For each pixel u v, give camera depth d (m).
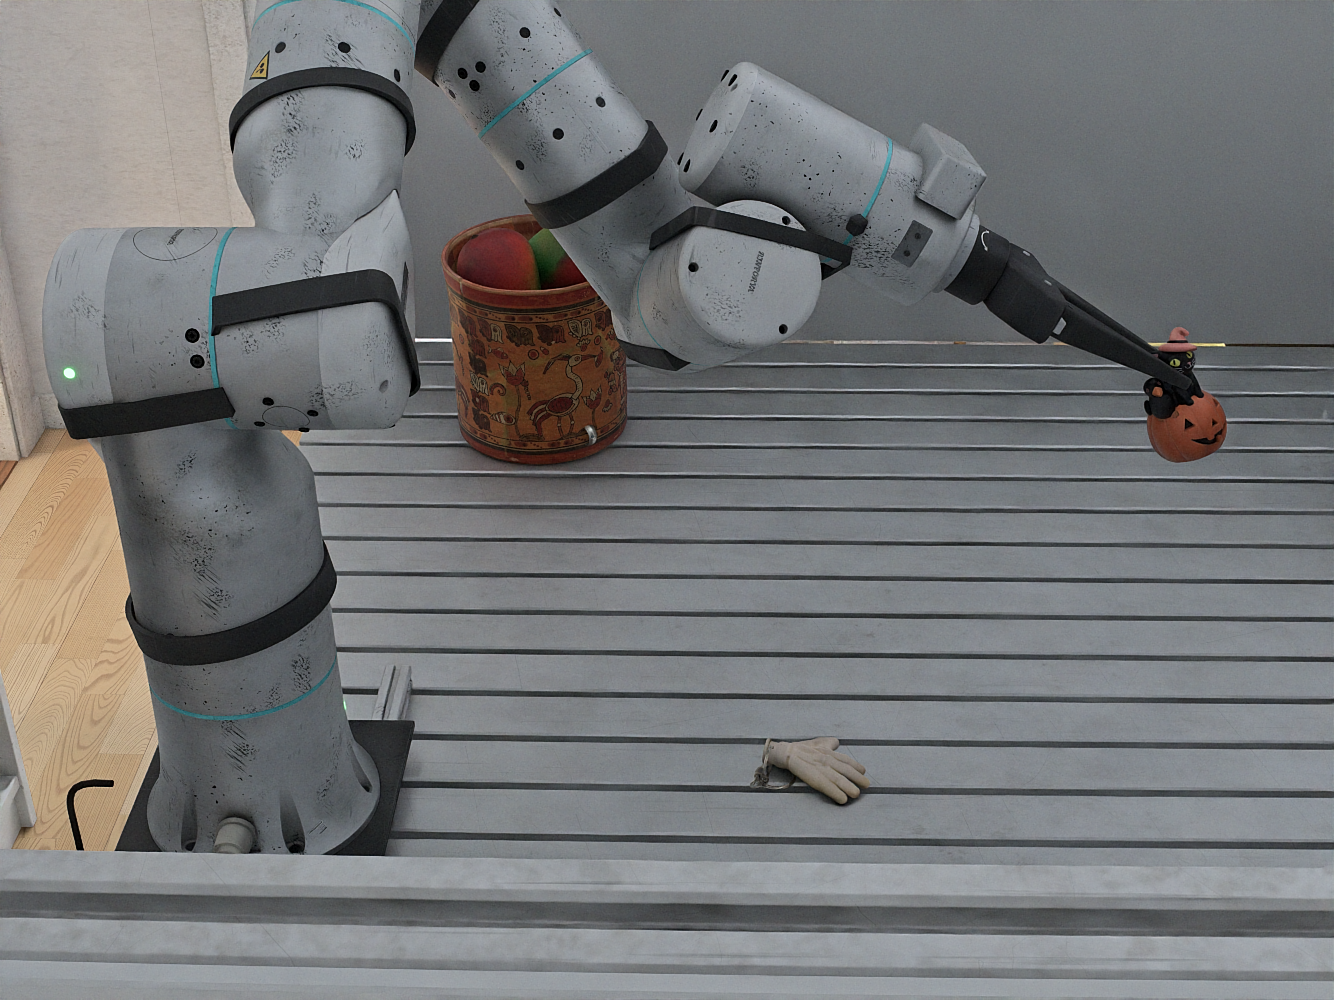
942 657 1.516
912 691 1.469
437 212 1.916
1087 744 1.419
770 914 0.356
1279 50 1.801
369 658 1.513
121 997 0.338
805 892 0.355
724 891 0.356
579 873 0.360
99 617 2.980
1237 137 1.848
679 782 1.381
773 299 1.277
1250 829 1.330
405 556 1.638
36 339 3.413
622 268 1.386
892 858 1.309
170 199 3.262
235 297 1.074
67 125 3.198
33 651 2.904
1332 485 1.723
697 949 0.343
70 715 2.768
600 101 1.355
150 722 2.753
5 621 2.972
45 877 0.360
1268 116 1.835
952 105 1.840
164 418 1.100
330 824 1.278
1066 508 1.696
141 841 1.291
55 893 0.359
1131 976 0.337
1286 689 1.466
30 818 2.551
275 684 1.211
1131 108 1.836
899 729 1.430
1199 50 1.804
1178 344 1.395
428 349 1.970
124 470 1.126
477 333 1.711
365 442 1.809
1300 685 1.470
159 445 1.112
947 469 1.753
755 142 1.277
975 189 1.297
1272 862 1.301
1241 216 1.890
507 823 1.344
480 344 1.715
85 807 2.594
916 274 1.322
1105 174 1.872
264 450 1.174
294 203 1.114
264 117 1.143
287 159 1.126
